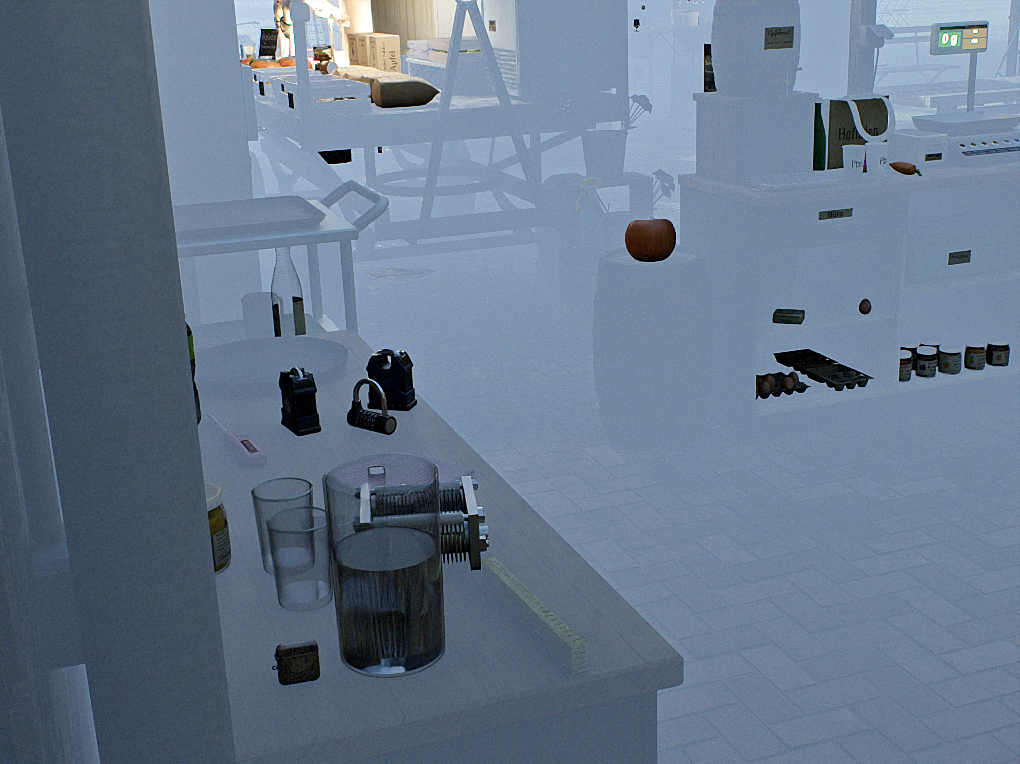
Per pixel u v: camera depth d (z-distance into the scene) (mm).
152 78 689
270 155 8250
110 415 701
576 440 4610
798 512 3936
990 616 3281
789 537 3779
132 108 671
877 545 3695
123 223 677
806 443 4494
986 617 3277
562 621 1368
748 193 4270
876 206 4385
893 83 16835
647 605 3400
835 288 4904
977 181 4468
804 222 4305
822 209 4315
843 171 4635
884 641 3184
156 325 704
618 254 4580
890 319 4606
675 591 3472
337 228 2738
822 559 3625
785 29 4335
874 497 4024
